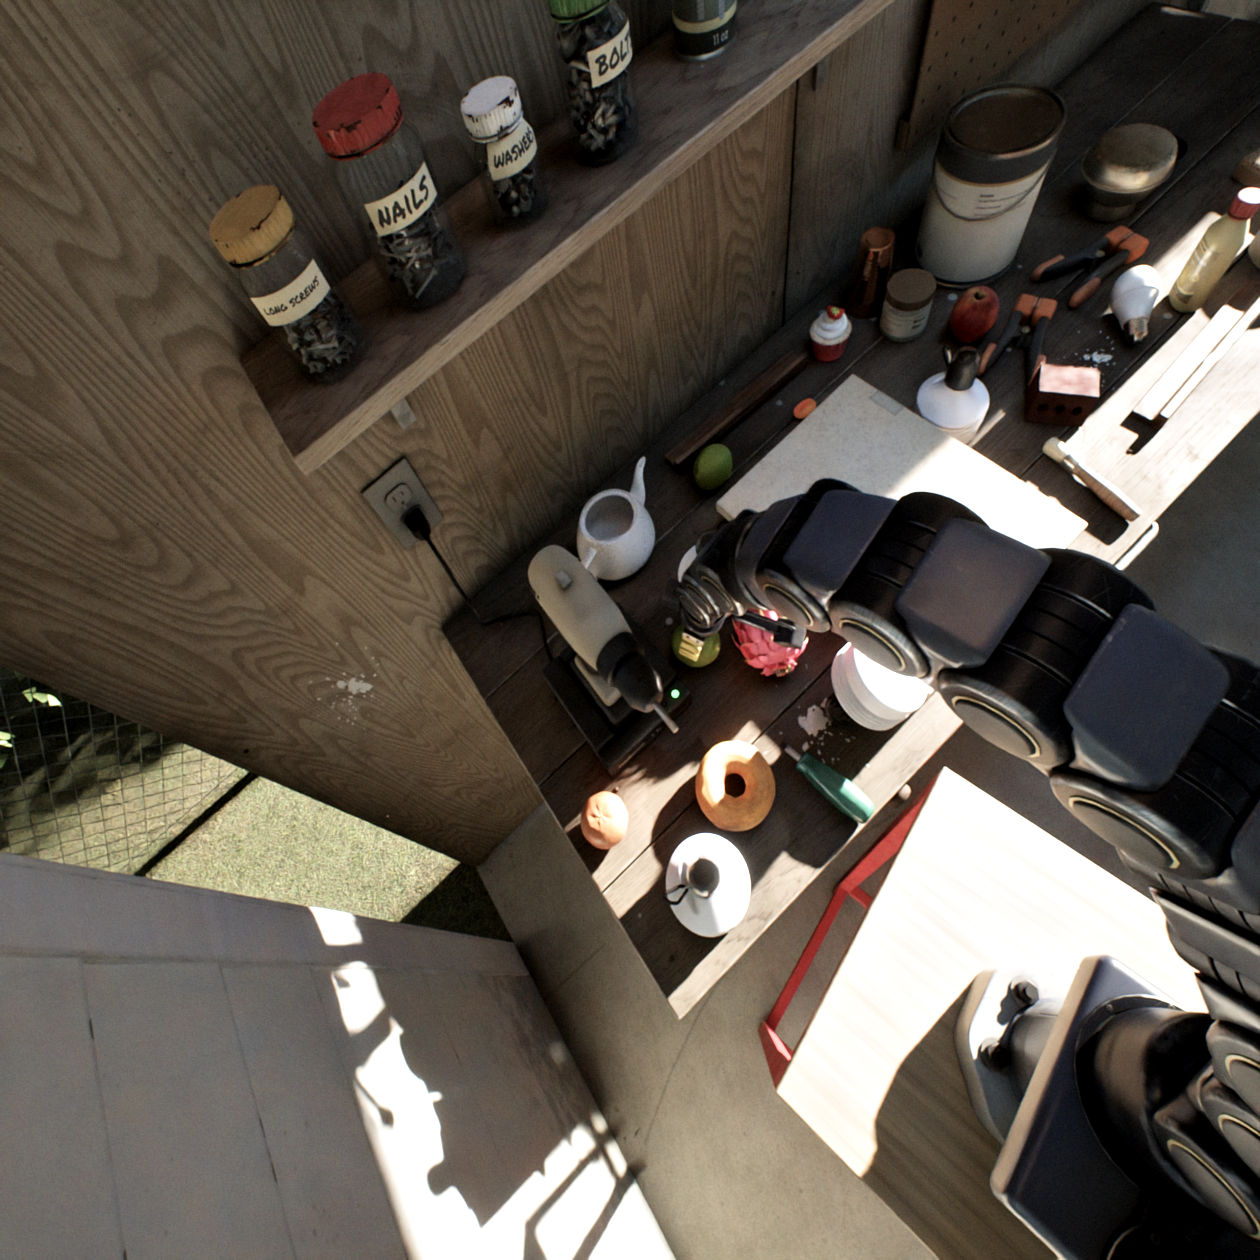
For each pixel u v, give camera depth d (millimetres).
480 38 547
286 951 736
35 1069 424
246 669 796
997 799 1481
